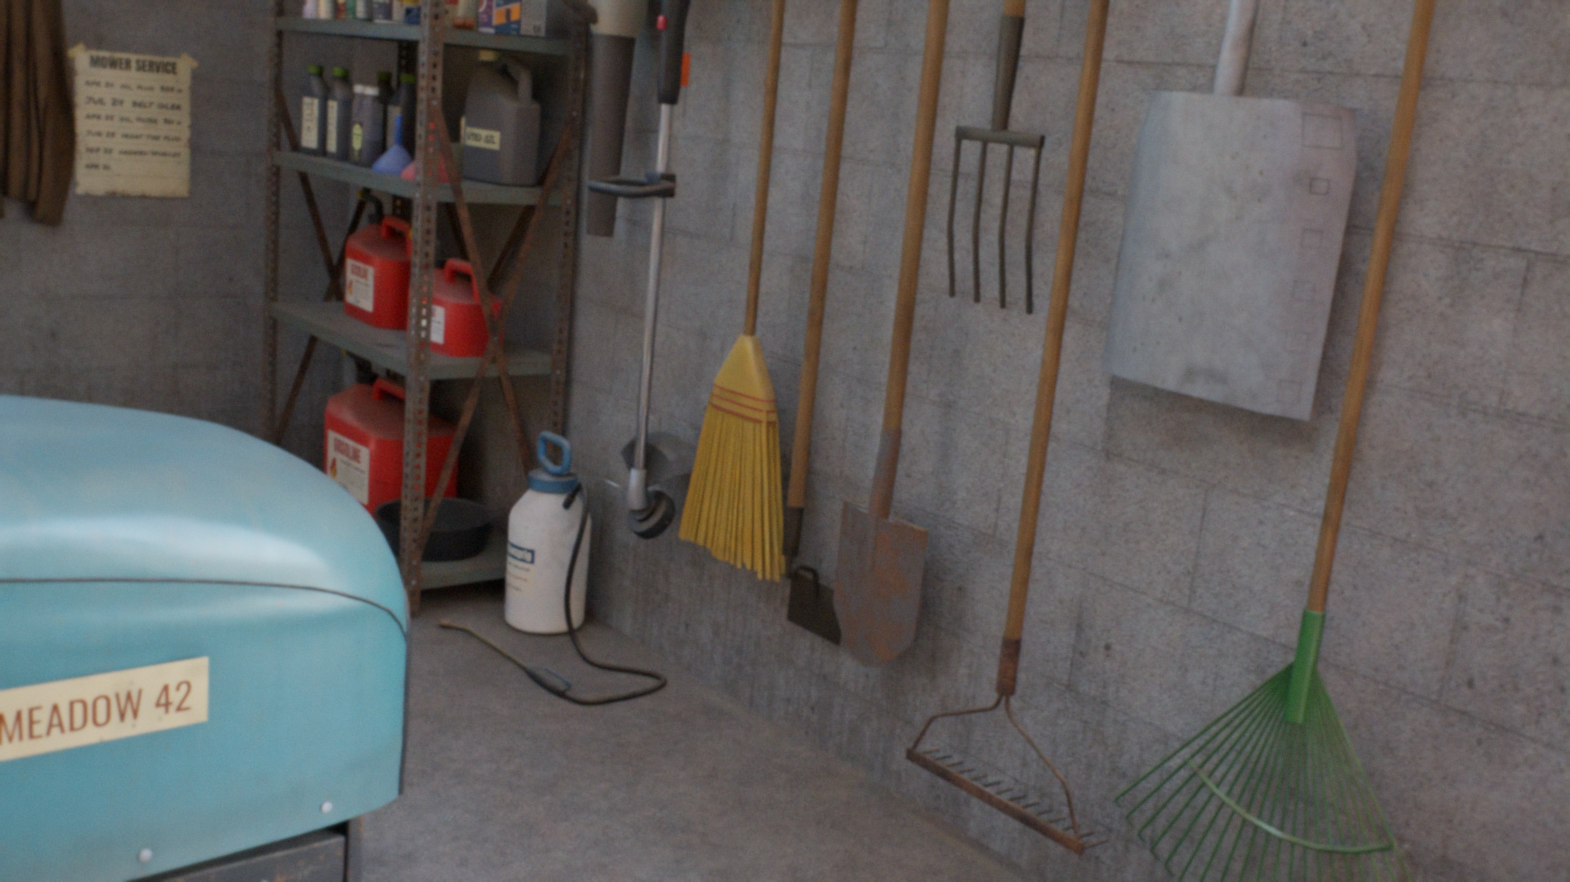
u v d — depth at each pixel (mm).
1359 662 2112
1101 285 2411
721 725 3094
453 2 3644
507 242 3795
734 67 3089
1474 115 1936
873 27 2769
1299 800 2201
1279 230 2027
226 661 1566
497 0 3447
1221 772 2301
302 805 1673
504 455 3934
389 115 3853
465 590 3744
